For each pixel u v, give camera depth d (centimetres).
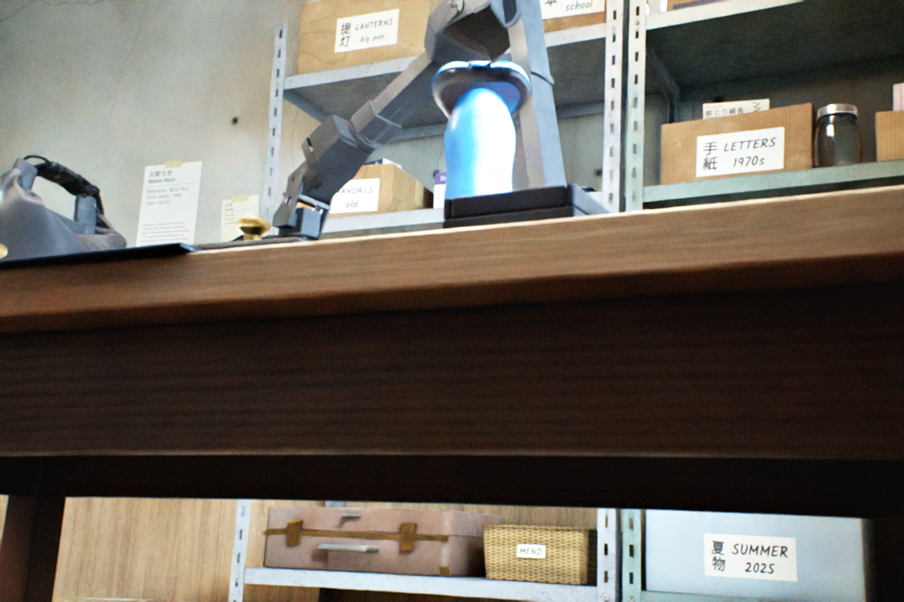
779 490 114.9
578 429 57.8
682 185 225.2
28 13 379.7
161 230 336.3
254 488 142.3
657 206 240.6
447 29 128.6
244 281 63.6
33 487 155.9
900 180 219.3
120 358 72.1
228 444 67.2
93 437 71.7
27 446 73.9
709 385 55.4
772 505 114.9
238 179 327.9
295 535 249.8
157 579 310.7
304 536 250.3
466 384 61.1
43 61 372.3
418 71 131.3
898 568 232.1
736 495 116.6
